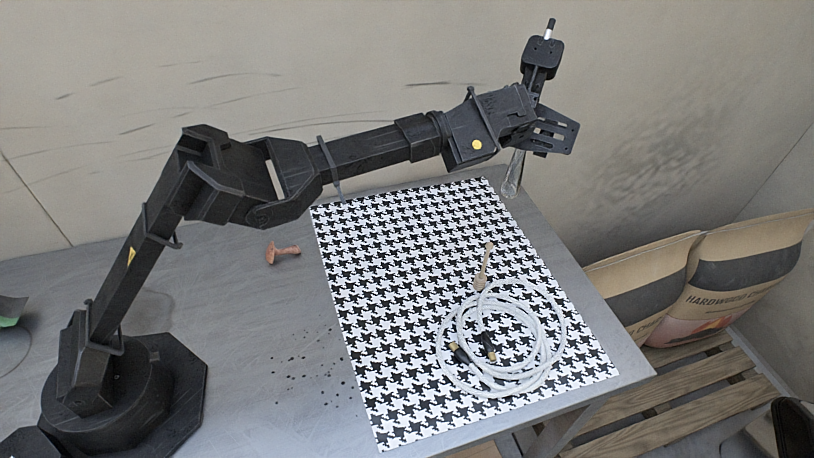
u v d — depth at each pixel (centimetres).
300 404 62.0
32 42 56.1
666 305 119.5
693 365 151.5
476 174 96.3
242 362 65.6
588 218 129.8
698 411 140.8
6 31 54.4
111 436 52.6
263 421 60.2
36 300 70.8
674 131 113.5
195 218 38.7
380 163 46.4
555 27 80.0
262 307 72.0
